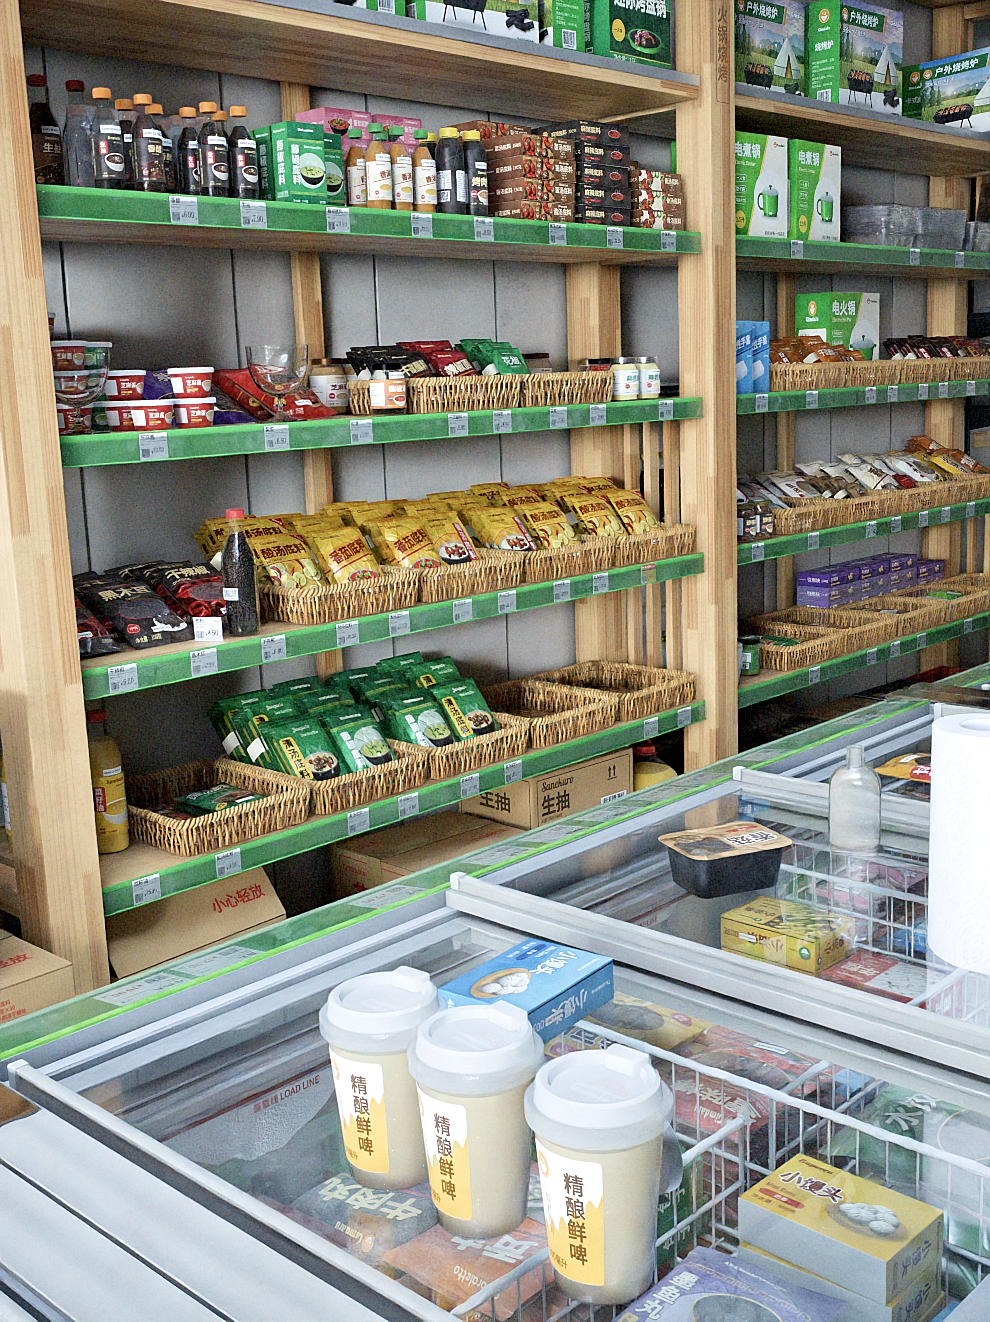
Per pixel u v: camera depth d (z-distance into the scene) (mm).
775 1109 1400
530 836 1864
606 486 3838
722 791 2002
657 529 3759
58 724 2422
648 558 3611
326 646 2864
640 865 1857
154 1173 1111
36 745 2397
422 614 3044
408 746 3167
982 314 5496
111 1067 1313
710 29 3485
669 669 3872
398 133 2908
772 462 4751
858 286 5019
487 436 3781
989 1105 1204
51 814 2430
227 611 2763
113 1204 1038
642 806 1954
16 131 2259
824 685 5139
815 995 1338
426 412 3021
